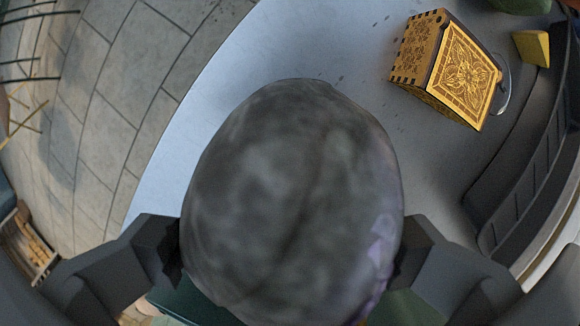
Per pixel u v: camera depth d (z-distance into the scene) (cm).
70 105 94.5
